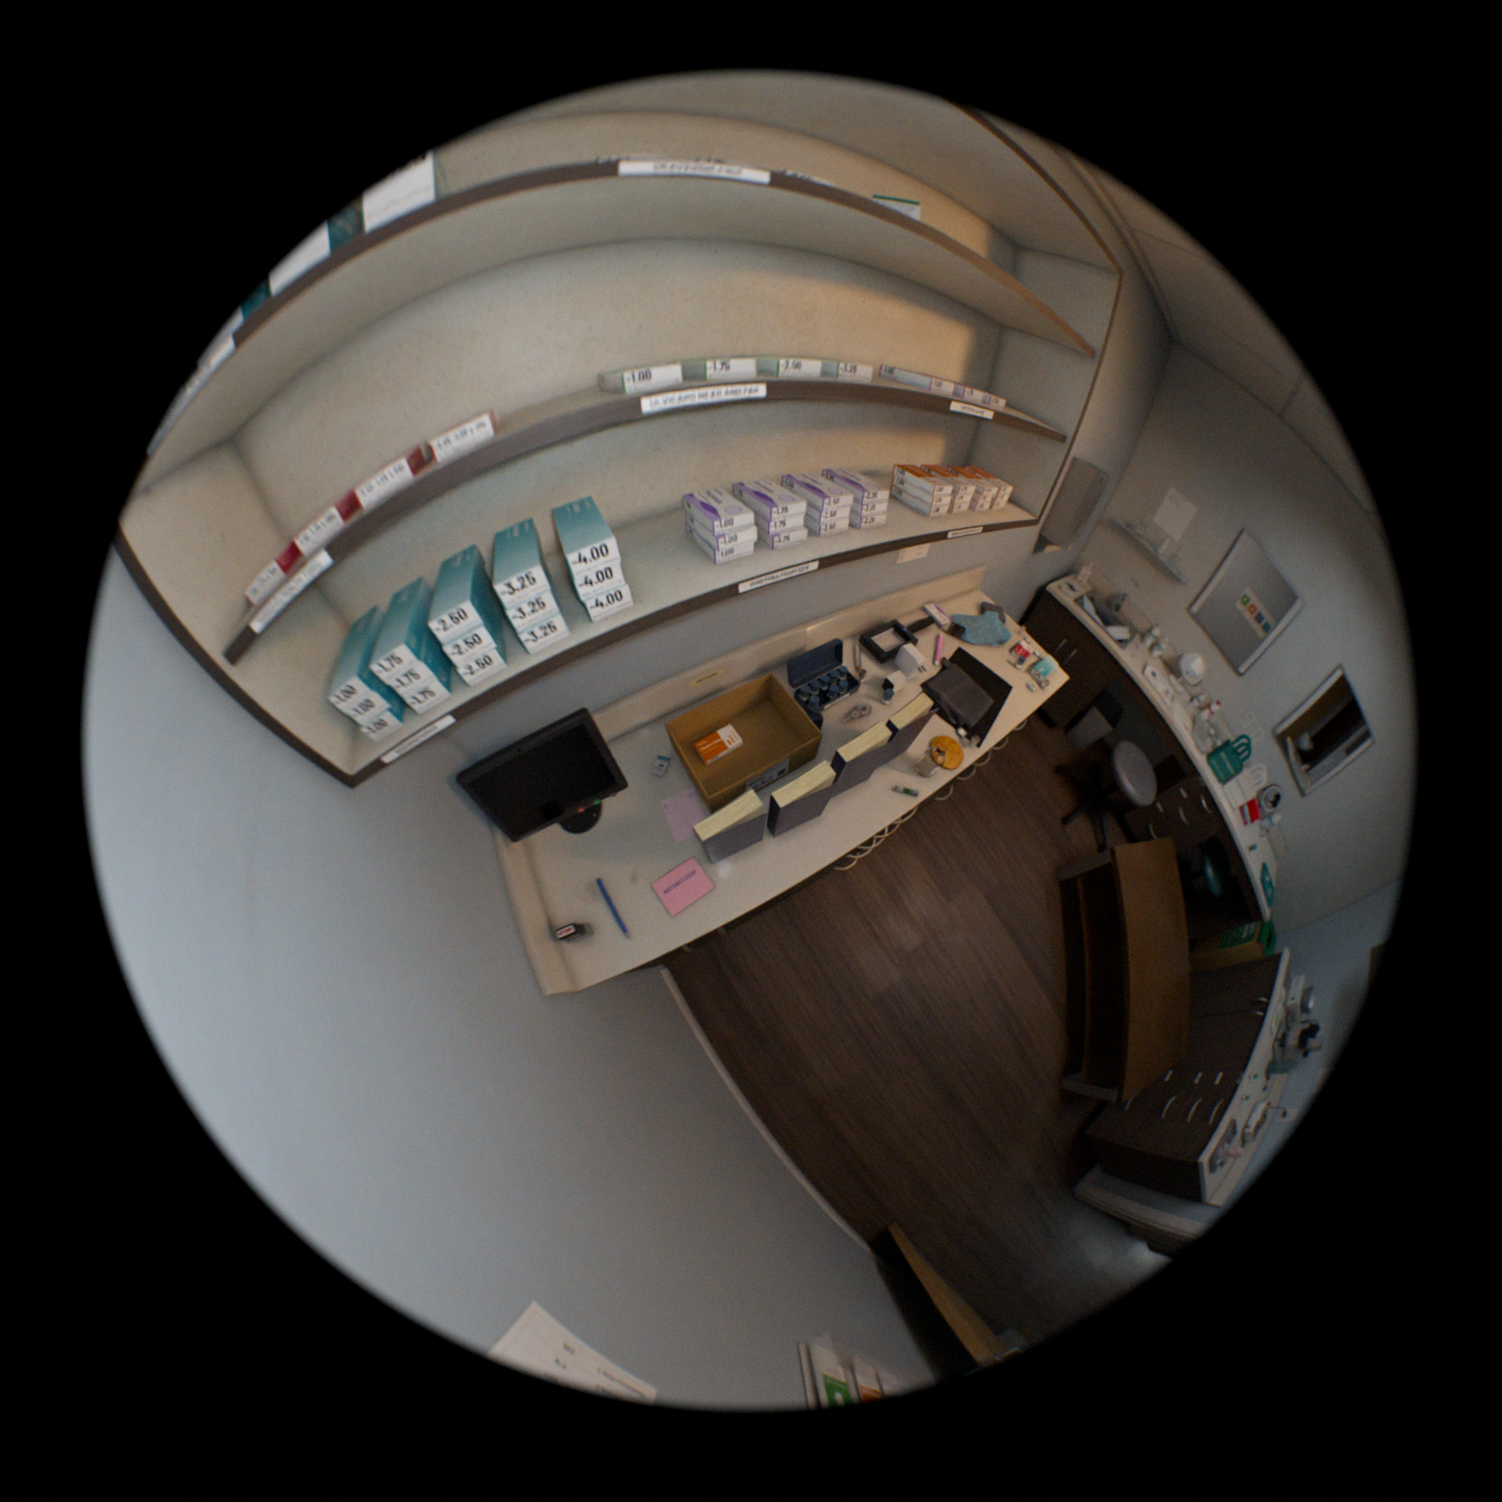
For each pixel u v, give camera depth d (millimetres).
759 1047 1173
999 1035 1107
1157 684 1177
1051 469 479
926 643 1011
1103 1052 823
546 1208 141
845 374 259
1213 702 980
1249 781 715
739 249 183
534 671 337
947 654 991
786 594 788
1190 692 1154
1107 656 1346
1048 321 187
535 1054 355
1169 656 1232
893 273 231
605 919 640
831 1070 1110
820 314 294
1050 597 1536
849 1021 1219
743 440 443
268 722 153
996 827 1627
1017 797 1706
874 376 331
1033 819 1638
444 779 516
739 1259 226
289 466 111
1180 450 610
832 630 948
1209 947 906
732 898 669
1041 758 1825
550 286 154
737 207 90
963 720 855
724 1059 1144
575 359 248
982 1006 1193
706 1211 323
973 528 507
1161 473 796
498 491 332
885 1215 659
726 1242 261
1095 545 1428
